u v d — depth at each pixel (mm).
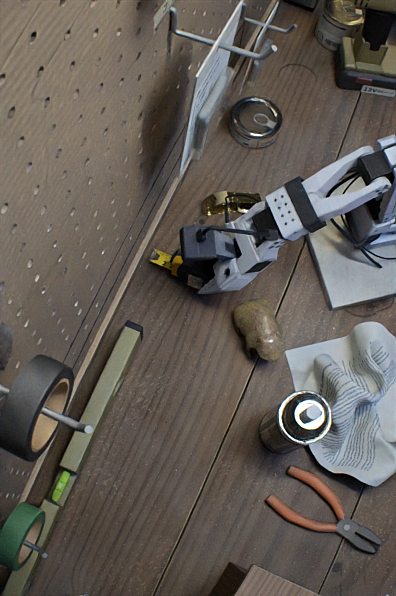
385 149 657
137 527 777
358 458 803
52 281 433
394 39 1057
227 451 816
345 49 957
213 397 837
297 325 875
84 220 447
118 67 370
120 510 783
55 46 273
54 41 269
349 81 978
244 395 841
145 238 694
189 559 768
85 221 451
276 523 789
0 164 276
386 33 879
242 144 951
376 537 777
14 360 419
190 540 776
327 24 980
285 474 811
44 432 376
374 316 886
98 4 294
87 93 342
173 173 697
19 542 468
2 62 233
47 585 743
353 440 817
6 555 468
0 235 312
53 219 382
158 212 705
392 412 841
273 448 789
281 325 873
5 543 468
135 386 834
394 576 772
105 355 845
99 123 386
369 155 666
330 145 969
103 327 661
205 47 570
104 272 577
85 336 609
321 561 776
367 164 664
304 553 778
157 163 597
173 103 551
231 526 785
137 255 687
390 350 842
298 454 820
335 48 1021
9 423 332
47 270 412
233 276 762
